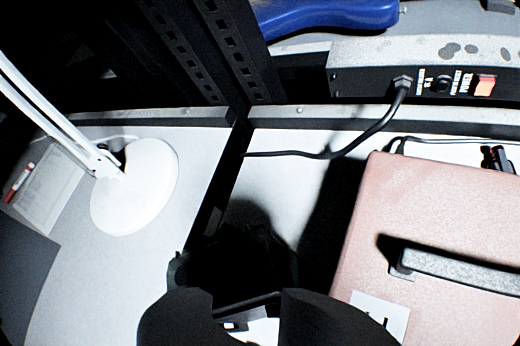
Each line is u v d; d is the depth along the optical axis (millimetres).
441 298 160
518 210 165
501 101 453
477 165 291
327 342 90
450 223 180
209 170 439
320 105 380
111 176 429
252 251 188
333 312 94
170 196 435
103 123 622
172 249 387
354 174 344
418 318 160
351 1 410
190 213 408
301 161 383
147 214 413
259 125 432
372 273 184
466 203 182
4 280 505
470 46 215
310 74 495
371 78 258
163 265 379
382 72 248
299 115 385
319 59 456
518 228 160
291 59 475
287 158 394
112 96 902
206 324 79
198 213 404
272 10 480
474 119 287
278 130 428
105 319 367
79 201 530
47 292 438
